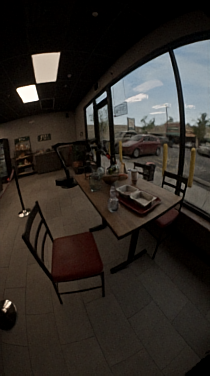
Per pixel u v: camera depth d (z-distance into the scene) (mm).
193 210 978
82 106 4246
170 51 642
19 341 333
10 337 329
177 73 751
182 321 341
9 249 1335
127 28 754
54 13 472
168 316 460
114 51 1371
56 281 627
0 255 1198
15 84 1882
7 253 1260
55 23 647
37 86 2373
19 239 1551
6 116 3750
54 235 1663
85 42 1145
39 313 646
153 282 828
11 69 1296
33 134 5231
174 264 911
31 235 1654
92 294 855
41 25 609
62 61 1609
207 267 628
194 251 899
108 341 435
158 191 952
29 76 1804
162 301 616
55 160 5500
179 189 1073
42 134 5403
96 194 1041
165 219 1000
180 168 1125
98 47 1284
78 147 4834
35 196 3064
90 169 1742
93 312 691
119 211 764
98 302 775
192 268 748
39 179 4628
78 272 666
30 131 5130
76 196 2859
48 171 5583
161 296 664
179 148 1085
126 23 659
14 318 510
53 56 1380
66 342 435
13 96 2416
